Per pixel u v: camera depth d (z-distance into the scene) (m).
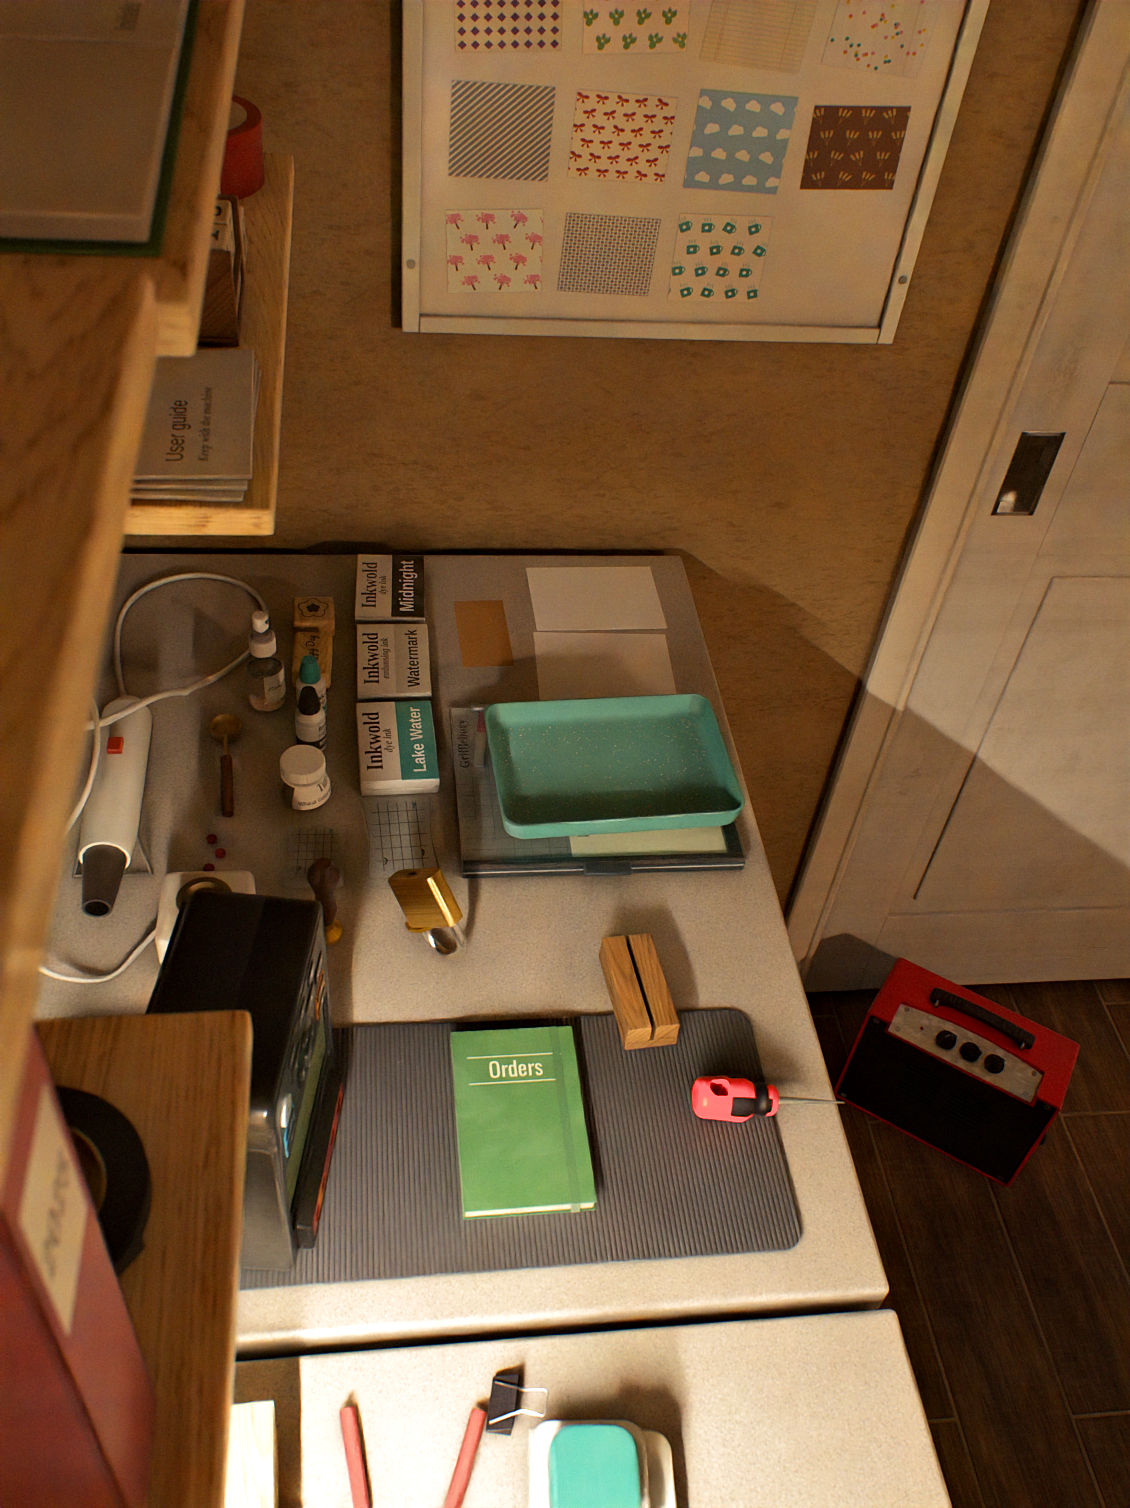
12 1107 0.192
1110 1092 2.114
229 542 1.417
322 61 1.097
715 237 1.230
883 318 1.303
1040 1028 1.914
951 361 1.361
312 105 1.120
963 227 1.261
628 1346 0.867
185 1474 0.439
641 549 1.484
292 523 1.409
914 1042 1.898
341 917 1.086
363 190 1.174
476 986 1.050
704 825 1.159
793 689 1.664
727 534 1.483
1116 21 1.132
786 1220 0.934
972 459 1.433
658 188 1.193
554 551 1.473
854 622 1.597
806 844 1.883
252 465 0.785
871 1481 0.824
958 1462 1.709
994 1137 1.930
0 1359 0.315
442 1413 0.829
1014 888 2.046
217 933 0.812
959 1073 1.887
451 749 1.229
